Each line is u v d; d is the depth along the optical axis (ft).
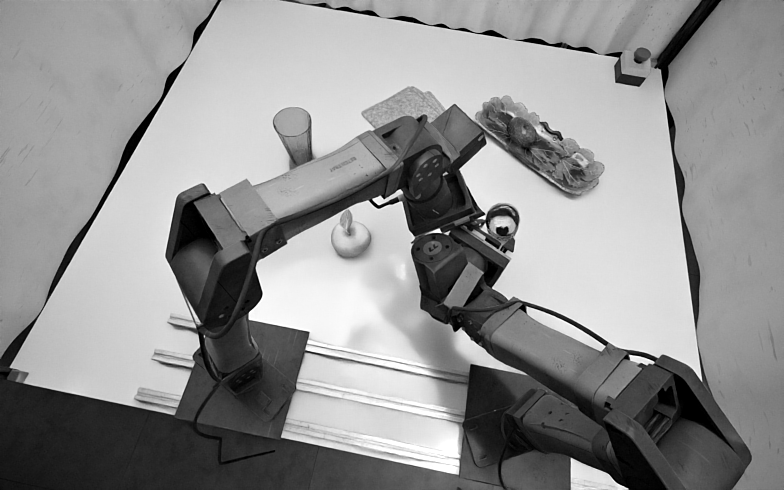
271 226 1.150
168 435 4.486
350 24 3.811
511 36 3.800
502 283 2.782
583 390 1.215
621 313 2.731
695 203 2.970
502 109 3.392
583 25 3.623
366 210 2.975
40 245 2.526
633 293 2.796
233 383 1.980
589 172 3.153
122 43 2.837
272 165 3.103
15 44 2.137
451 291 1.745
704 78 3.160
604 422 1.107
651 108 3.537
